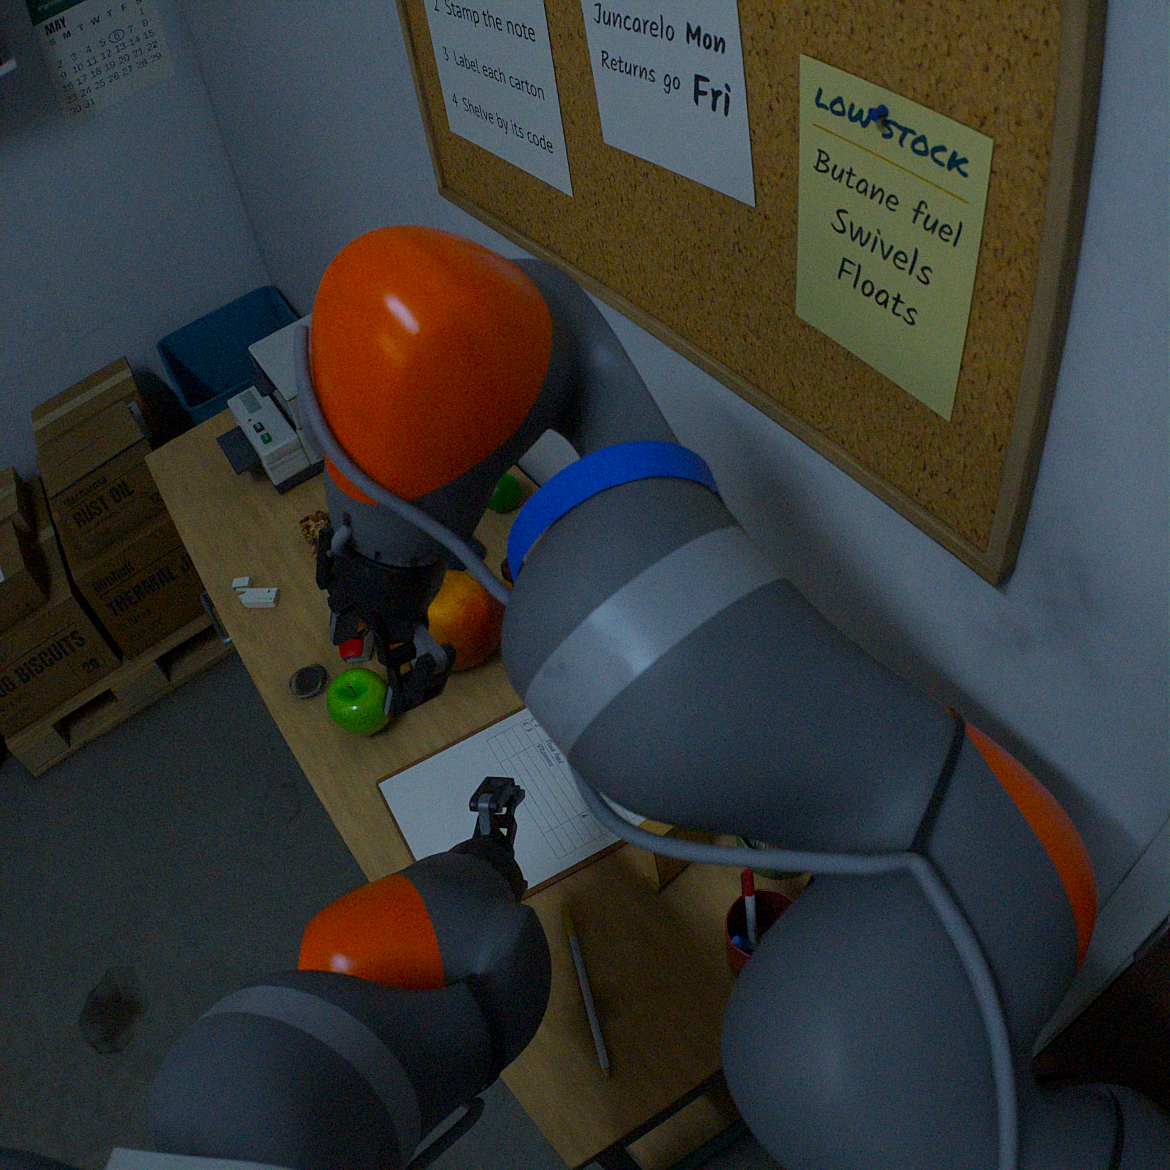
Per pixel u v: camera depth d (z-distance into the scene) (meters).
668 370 0.970
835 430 0.757
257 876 2.008
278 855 2.040
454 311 0.461
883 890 0.394
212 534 1.467
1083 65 0.393
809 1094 0.347
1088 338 0.515
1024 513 0.631
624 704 0.422
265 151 1.906
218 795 2.156
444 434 0.497
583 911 1.013
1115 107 0.412
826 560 0.904
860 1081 0.341
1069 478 0.587
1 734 2.333
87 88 1.932
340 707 1.139
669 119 0.711
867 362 0.678
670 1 0.625
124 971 1.860
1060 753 0.733
